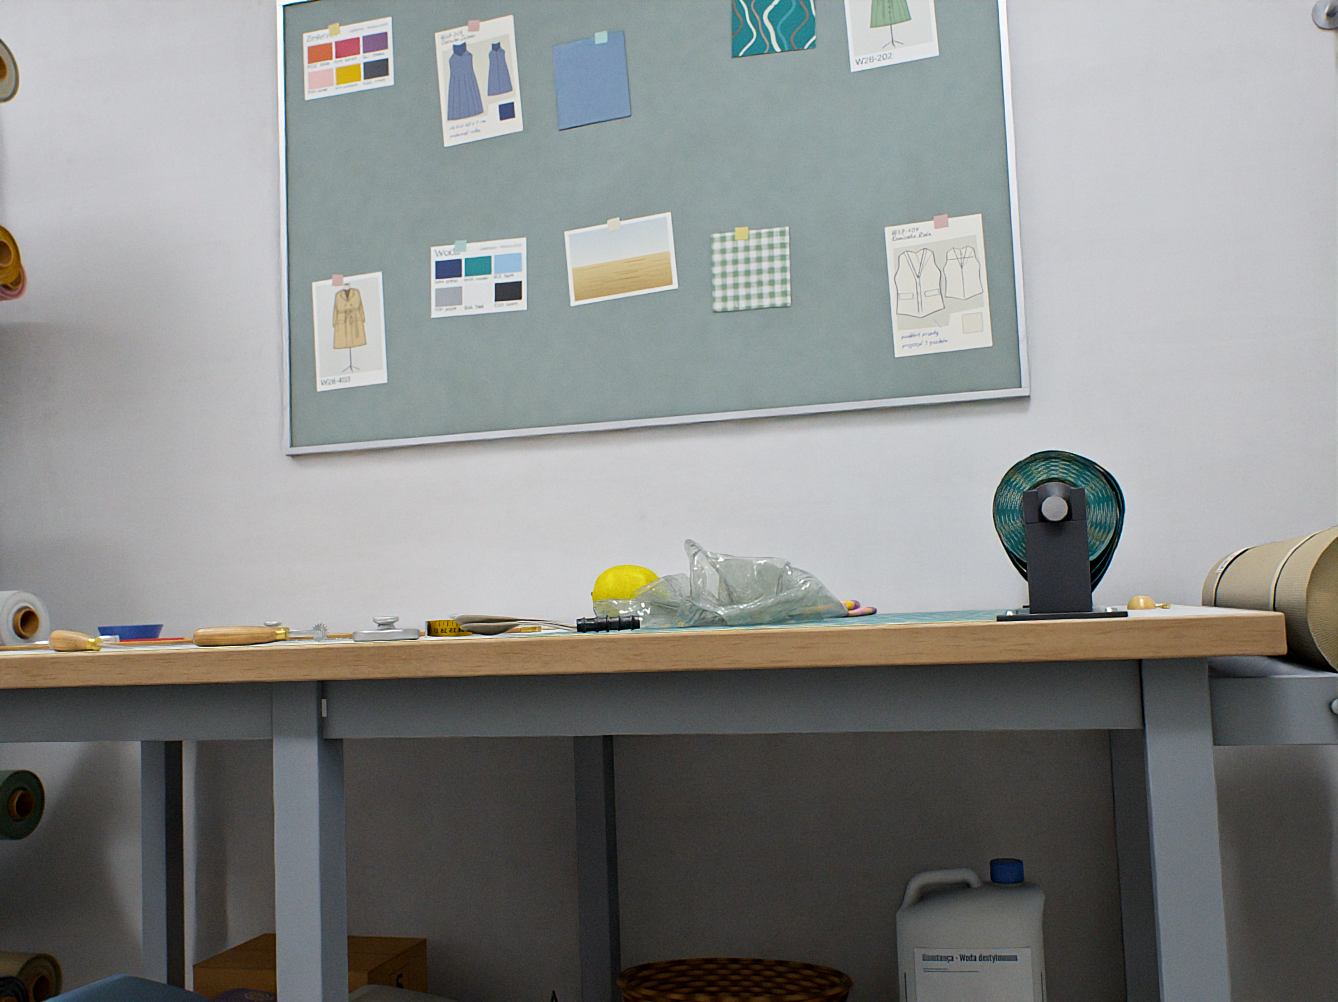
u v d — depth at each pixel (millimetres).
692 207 2182
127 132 2524
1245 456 1930
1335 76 1929
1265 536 1916
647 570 1615
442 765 2257
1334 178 1921
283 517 2375
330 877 1273
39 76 2592
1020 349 2014
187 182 2479
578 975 2165
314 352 2365
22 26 2611
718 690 1168
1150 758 1055
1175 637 999
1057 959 1959
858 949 2041
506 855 2213
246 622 2382
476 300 2281
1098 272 2005
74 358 2525
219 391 2430
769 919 2083
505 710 1223
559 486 2229
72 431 2516
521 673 1147
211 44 2483
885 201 2092
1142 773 1830
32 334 2557
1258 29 1963
